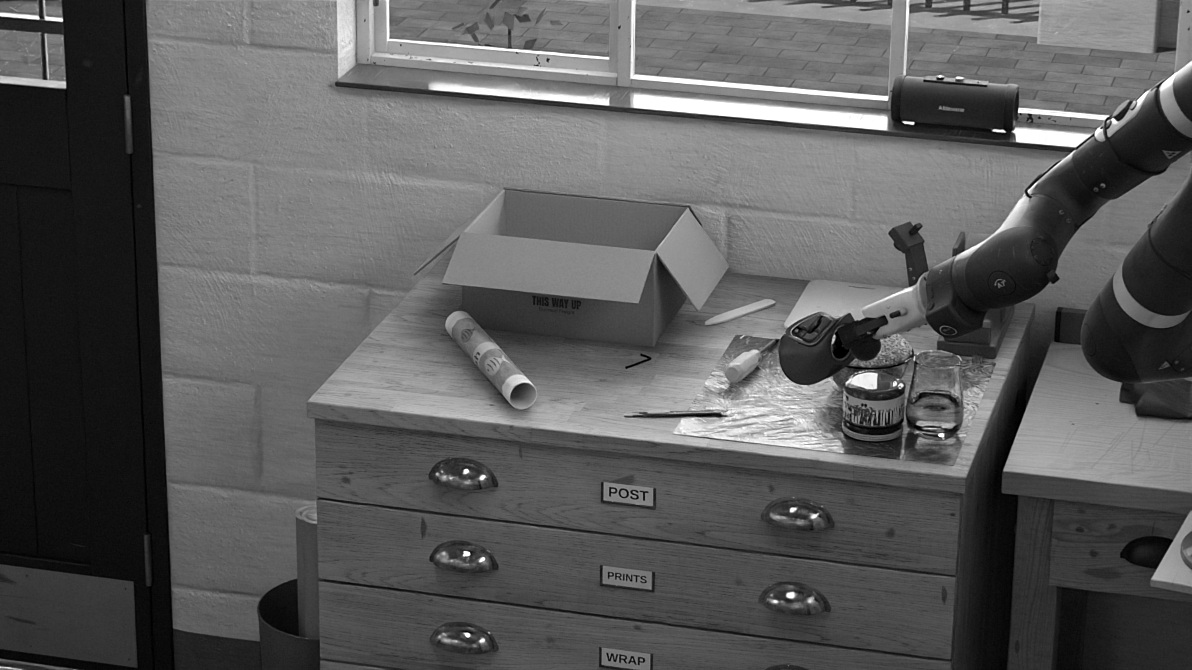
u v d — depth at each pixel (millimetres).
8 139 5303
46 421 5487
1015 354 4715
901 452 4358
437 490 4515
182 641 5567
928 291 4146
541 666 4572
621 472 4428
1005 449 4769
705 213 5022
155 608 5552
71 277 5373
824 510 4365
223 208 5242
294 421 5350
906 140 4896
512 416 4465
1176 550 4233
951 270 4121
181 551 5497
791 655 4460
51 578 5587
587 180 5055
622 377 4606
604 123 5016
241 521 5445
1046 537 4484
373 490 4542
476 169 5100
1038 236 4055
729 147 4973
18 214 5358
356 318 5249
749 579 4435
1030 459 4468
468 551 4521
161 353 5376
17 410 5494
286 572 5457
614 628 4519
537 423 4442
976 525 4508
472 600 4566
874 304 4211
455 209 5132
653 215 4880
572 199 4905
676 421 4454
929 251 4948
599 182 5051
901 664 4420
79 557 5568
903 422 4457
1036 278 4042
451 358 4669
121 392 5418
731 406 4505
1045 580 4508
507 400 4494
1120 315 3995
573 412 4481
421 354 4682
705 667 4503
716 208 5019
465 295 4770
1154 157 3981
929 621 4385
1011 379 4749
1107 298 4014
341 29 5101
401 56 5181
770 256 5018
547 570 4514
